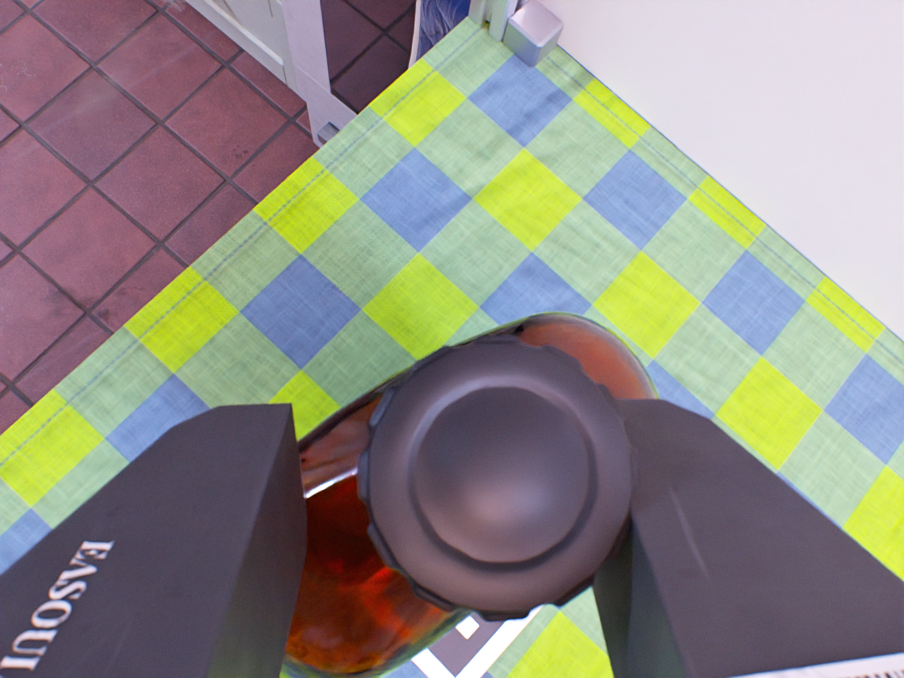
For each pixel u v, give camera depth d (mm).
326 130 1078
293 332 295
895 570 301
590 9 308
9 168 1211
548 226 319
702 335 315
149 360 286
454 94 328
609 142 332
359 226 309
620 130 334
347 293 302
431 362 82
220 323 293
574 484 80
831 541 78
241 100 1286
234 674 72
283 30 1014
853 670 64
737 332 318
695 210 329
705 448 92
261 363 291
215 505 83
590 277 316
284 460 96
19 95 1241
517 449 79
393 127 321
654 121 332
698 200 330
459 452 79
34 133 1231
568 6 316
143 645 66
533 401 82
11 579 73
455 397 81
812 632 68
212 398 286
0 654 65
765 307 322
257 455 91
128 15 1298
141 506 83
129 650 66
